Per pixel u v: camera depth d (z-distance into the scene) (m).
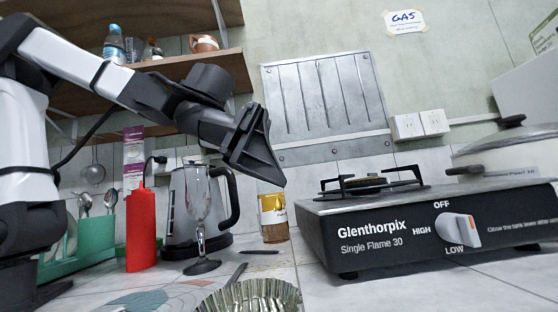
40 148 0.310
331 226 0.228
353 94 0.719
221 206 0.525
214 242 0.458
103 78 0.305
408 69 0.735
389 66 0.740
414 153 0.667
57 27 0.695
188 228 0.452
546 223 0.229
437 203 0.233
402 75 0.732
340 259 0.221
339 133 0.694
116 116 0.741
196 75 0.323
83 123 0.741
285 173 0.670
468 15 0.768
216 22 0.762
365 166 0.665
